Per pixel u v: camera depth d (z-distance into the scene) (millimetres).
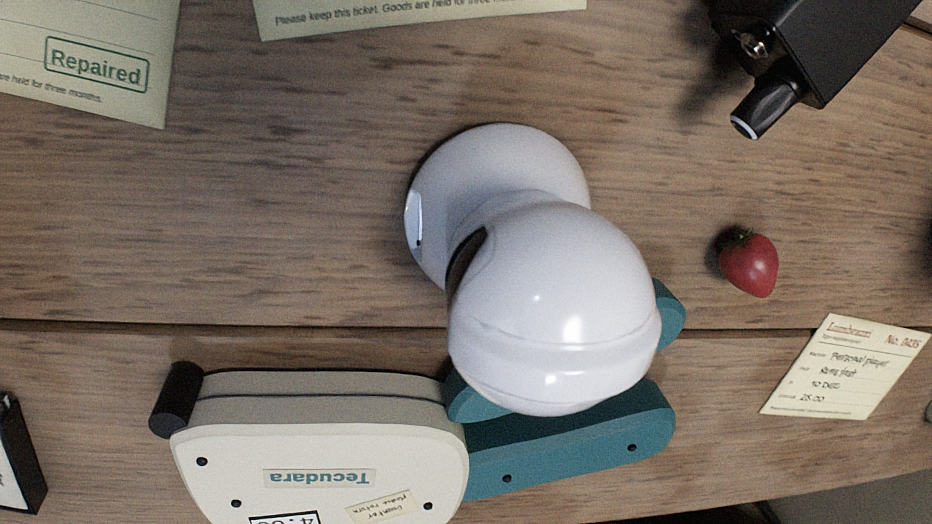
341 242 194
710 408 286
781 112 156
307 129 171
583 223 124
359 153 178
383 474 212
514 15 164
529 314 115
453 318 126
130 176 167
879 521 1175
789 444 323
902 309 276
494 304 118
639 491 316
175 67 153
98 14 140
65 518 247
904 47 191
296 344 215
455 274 137
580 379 114
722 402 285
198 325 206
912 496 1095
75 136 157
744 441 310
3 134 151
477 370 121
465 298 123
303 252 193
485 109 178
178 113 160
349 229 192
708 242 225
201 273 190
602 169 197
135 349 202
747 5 146
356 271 201
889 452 363
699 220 218
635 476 307
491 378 120
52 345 194
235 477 199
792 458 333
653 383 249
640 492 317
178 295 193
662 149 197
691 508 340
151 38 147
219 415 191
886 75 197
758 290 213
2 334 187
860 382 302
